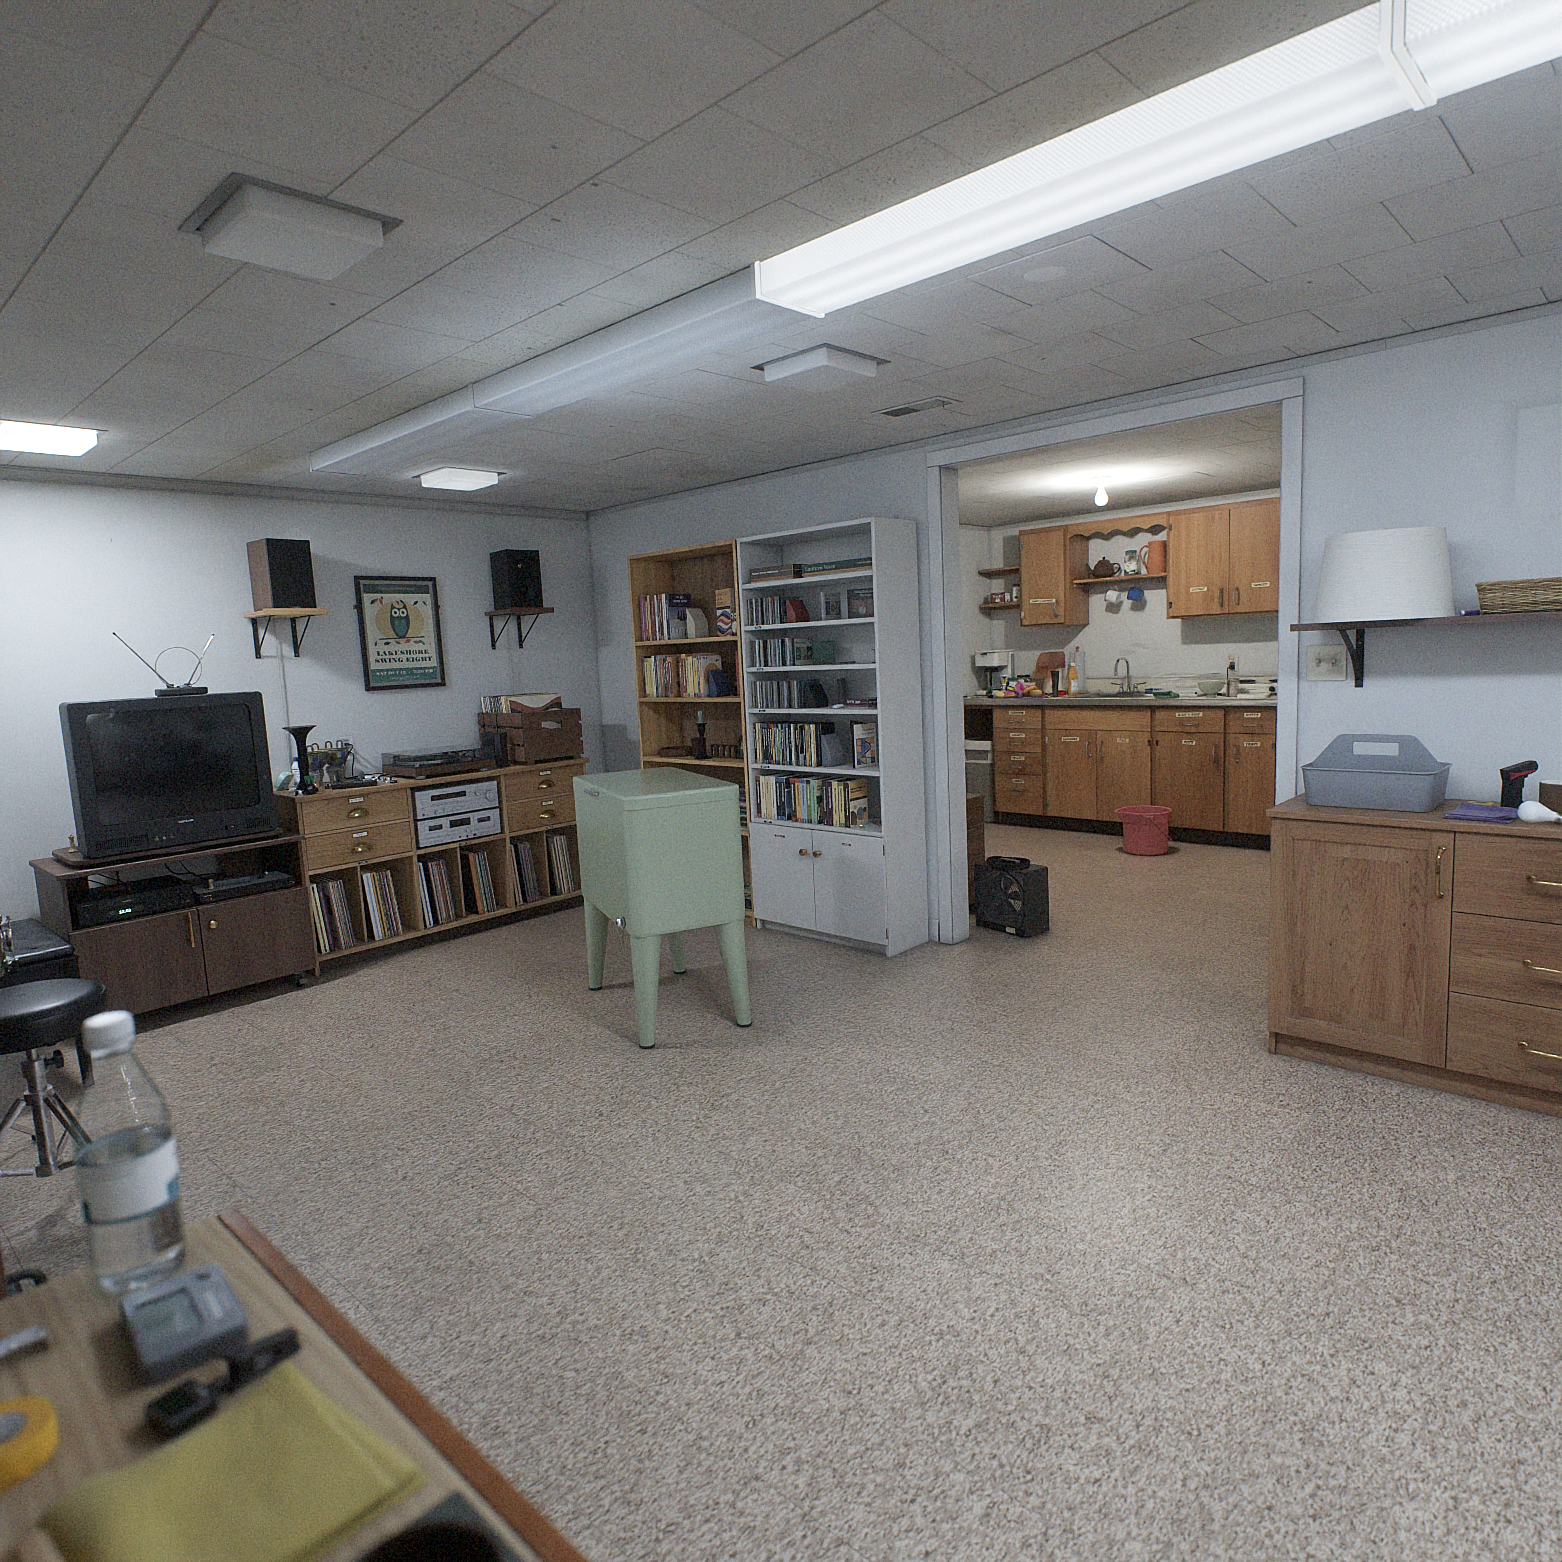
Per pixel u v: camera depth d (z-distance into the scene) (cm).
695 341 247.5
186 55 135.0
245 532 445.8
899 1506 154.1
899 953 429.0
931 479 413.9
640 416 351.6
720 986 397.8
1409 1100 276.2
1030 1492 155.5
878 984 391.2
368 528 485.9
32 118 148.2
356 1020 379.0
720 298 225.6
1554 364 273.7
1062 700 660.6
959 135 166.5
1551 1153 245.6
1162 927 448.3
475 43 135.5
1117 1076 300.0
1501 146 179.5
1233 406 330.2
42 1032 235.7
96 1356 69.6
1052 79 151.0
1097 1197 236.1
